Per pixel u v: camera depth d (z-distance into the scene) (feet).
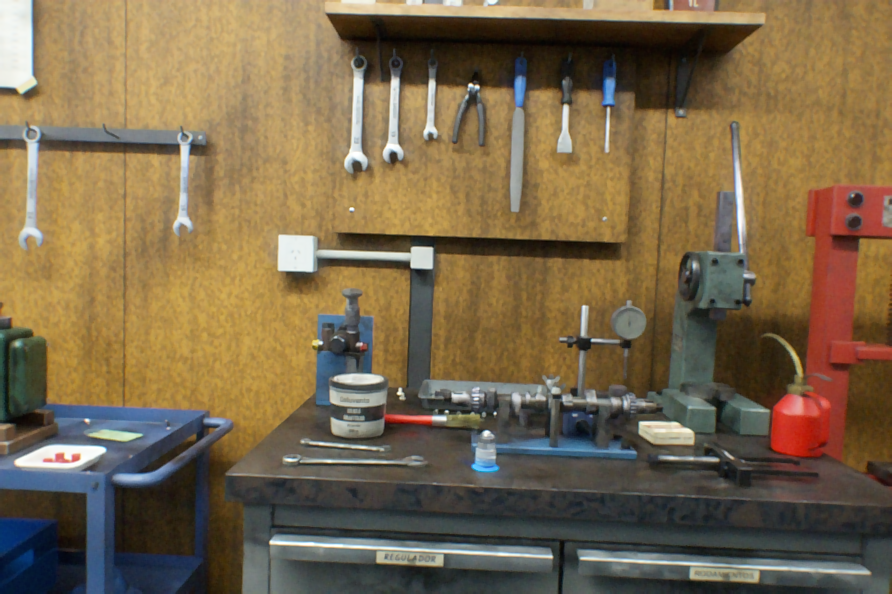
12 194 5.206
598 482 3.163
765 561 3.057
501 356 5.160
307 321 5.193
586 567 3.025
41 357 4.453
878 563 3.085
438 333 5.165
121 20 5.090
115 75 5.119
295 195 5.132
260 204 5.146
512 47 4.884
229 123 5.114
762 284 5.058
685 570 3.011
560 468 3.351
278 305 5.192
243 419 5.261
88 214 5.196
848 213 3.979
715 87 4.976
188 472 5.304
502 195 4.956
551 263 5.101
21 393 4.285
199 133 5.041
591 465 3.418
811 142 4.978
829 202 4.096
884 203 3.967
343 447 3.570
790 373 5.094
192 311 5.218
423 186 4.972
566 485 3.104
